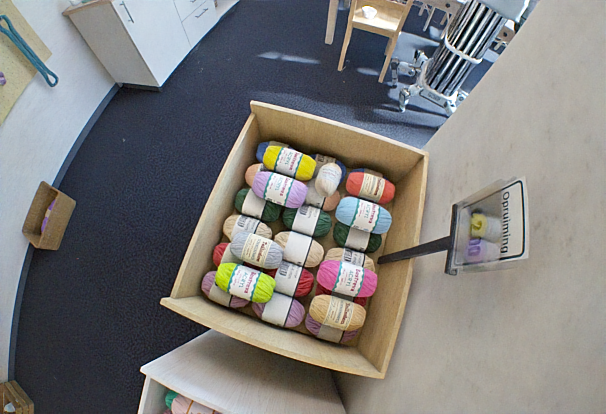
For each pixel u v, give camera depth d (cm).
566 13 14.7
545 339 15.0
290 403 51.7
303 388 63.4
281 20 194.6
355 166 81.4
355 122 153.8
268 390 55.8
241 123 151.0
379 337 52.6
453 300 35.4
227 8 187.1
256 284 56.6
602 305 9.7
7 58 56.3
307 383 68.1
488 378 20.3
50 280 109.7
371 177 67.1
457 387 24.7
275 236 69.7
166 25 128.0
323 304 55.8
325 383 71.6
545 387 11.9
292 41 182.3
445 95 128.0
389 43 158.3
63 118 120.5
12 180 89.0
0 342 71.6
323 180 66.6
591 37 11.6
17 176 92.7
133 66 132.8
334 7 147.2
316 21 195.3
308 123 67.0
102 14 86.6
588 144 14.8
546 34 20.3
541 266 19.5
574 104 16.8
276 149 68.6
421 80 134.5
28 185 103.8
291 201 65.7
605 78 11.0
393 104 161.2
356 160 77.6
